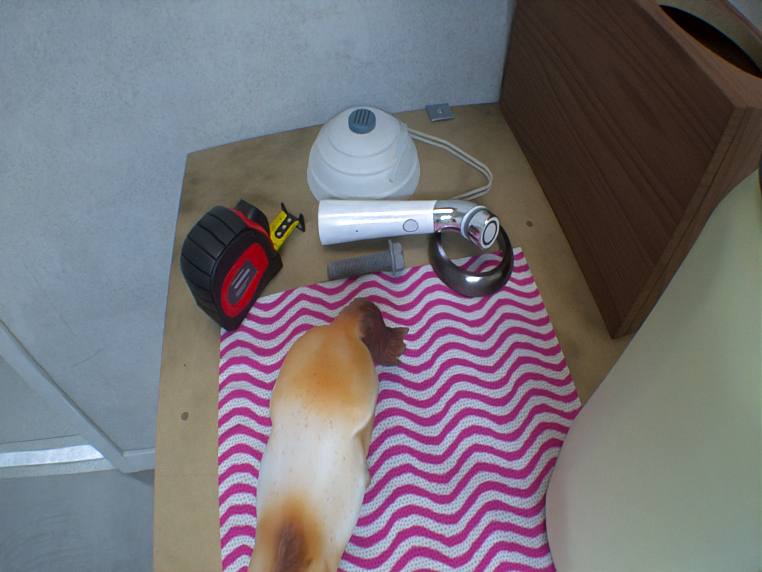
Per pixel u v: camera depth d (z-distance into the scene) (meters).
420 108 0.509
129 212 0.507
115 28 0.353
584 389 0.319
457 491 0.281
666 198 0.254
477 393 0.318
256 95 0.450
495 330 0.346
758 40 0.251
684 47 0.212
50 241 0.496
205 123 0.456
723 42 0.297
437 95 0.501
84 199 0.472
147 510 0.965
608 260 0.333
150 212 0.516
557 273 0.377
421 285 0.369
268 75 0.438
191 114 0.444
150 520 0.952
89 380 0.726
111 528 0.931
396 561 0.258
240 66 0.423
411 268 0.378
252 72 0.431
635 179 0.284
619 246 0.315
